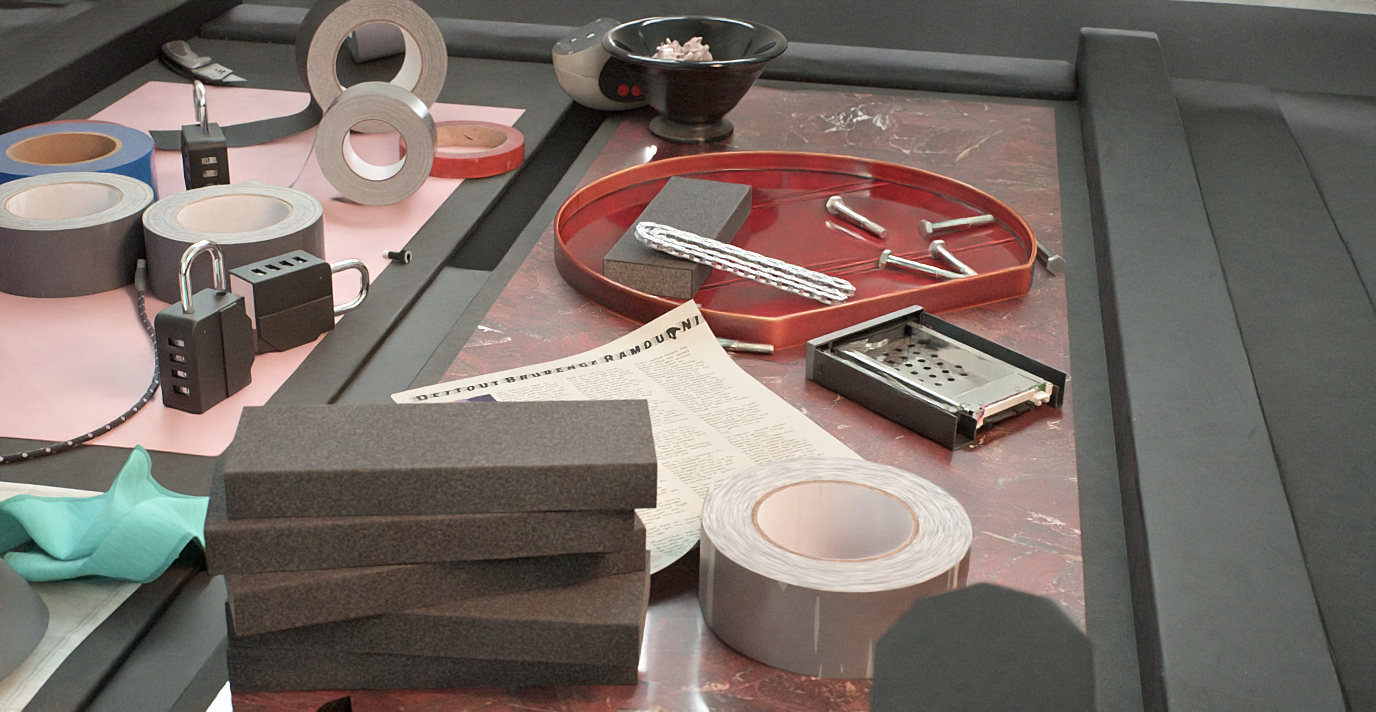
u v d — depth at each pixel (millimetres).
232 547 763
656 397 1100
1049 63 1817
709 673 834
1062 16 1947
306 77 1535
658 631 865
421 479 767
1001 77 1763
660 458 1027
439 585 790
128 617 866
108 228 1215
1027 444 1058
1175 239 1270
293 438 786
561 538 787
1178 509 909
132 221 1231
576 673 818
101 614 866
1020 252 1330
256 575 769
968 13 1964
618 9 2034
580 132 1624
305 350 1153
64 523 915
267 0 2086
